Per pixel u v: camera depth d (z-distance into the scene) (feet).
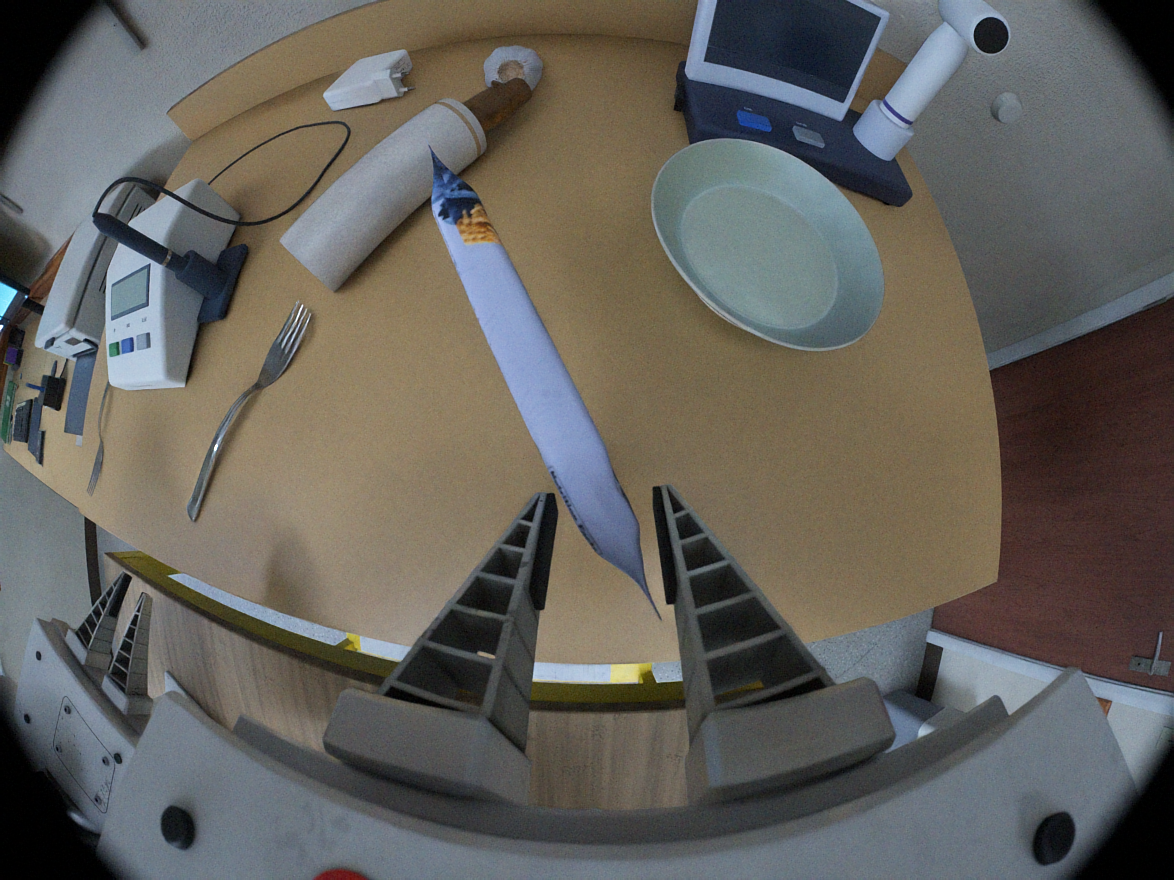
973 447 0.702
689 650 0.178
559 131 0.785
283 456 0.628
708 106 0.709
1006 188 1.032
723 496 0.656
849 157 0.716
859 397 0.702
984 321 2.537
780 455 0.673
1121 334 1.019
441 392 0.665
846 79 0.606
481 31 0.843
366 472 0.634
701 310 0.713
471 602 0.224
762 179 0.711
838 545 0.649
